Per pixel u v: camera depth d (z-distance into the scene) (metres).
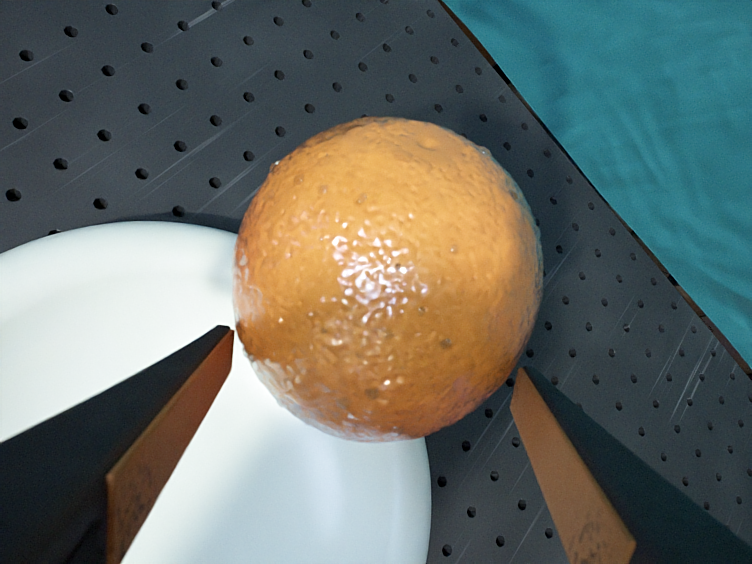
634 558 0.084
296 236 0.118
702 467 0.426
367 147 0.122
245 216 0.138
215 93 0.326
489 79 0.420
